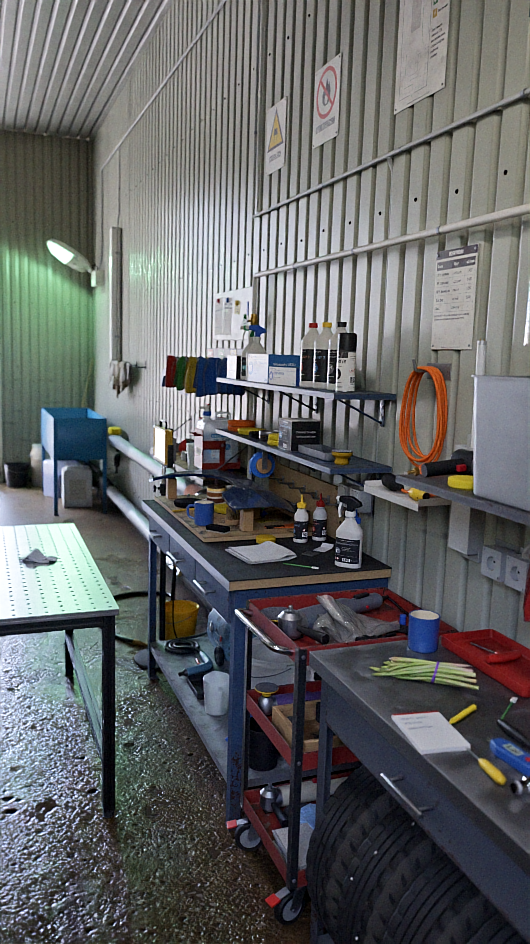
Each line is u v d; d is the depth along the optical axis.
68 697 3.551
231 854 2.478
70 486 7.727
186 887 2.319
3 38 5.942
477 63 2.145
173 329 5.447
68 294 8.955
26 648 4.111
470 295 2.182
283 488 3.513
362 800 1.859
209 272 4.587
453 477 1.818
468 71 2.171
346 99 2.874
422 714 1.622
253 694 2.460
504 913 1.284
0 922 2.154
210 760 3.043
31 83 6.939
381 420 2.672
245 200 3.960
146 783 2.868
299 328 3.342
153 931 2.138
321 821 1.920
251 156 3.855
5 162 8.502
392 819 1.763
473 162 2.179
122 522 7.172
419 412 2.455
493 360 2.099
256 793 2.522
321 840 1.893
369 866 1.713
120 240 7.244
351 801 1.880
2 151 8.471
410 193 2.472
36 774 2.905
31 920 2.165
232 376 3.561
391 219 2.588
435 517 2.384
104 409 8.454
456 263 2.241
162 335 5.769
